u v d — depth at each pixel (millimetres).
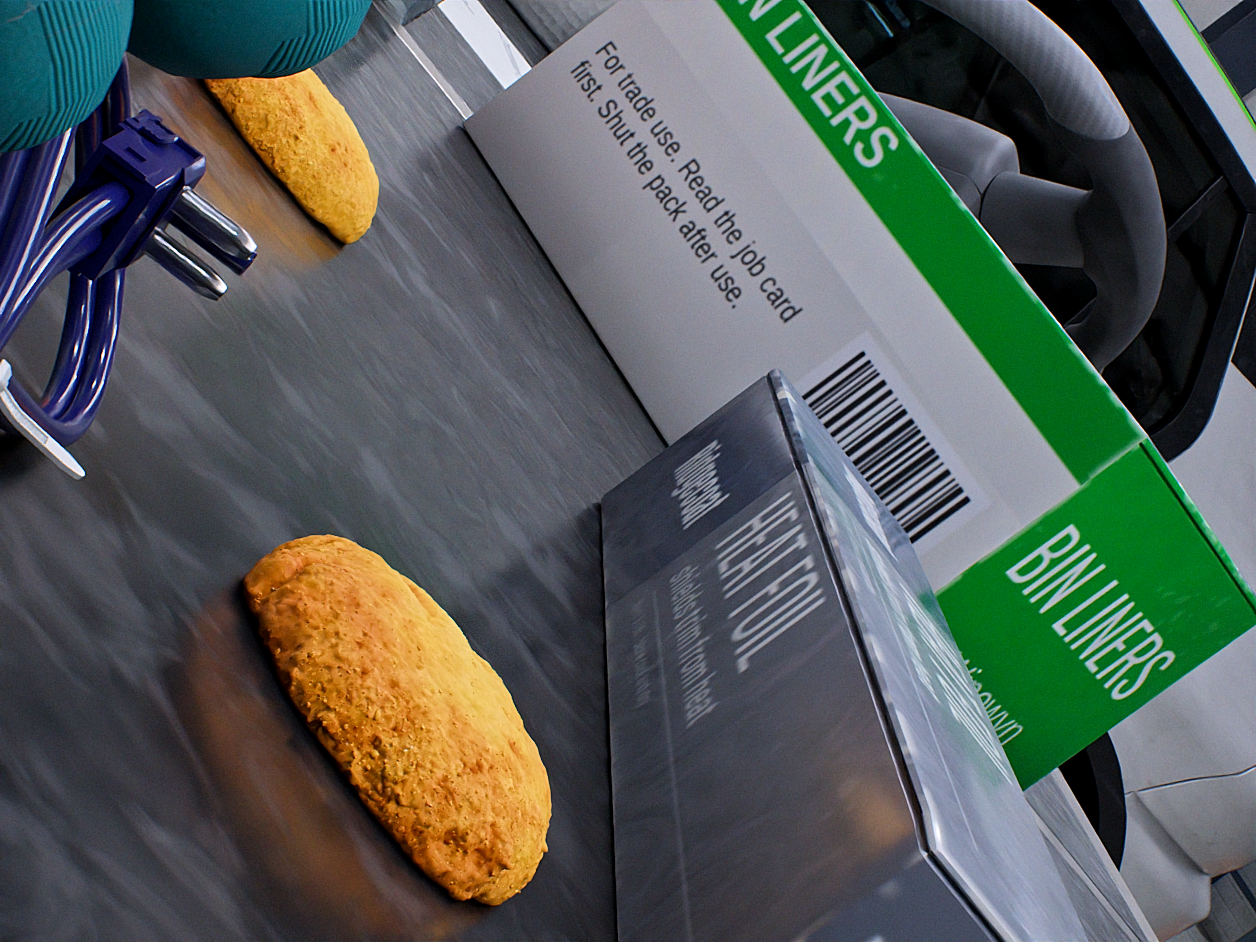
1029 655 874
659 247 912
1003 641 859
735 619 519
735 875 407
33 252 279
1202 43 4145
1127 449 811
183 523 365
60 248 290
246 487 405
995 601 839
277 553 370
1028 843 460
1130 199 1582
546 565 569
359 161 605
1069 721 920
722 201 909
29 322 364
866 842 385
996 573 827
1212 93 4121
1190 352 4218
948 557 821
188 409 405
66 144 294
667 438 880
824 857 390
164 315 429
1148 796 4322
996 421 833
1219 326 4162
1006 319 846
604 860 446
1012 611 848
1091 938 1026
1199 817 4362
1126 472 819
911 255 869
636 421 855
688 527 602
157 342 415
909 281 866
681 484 641
